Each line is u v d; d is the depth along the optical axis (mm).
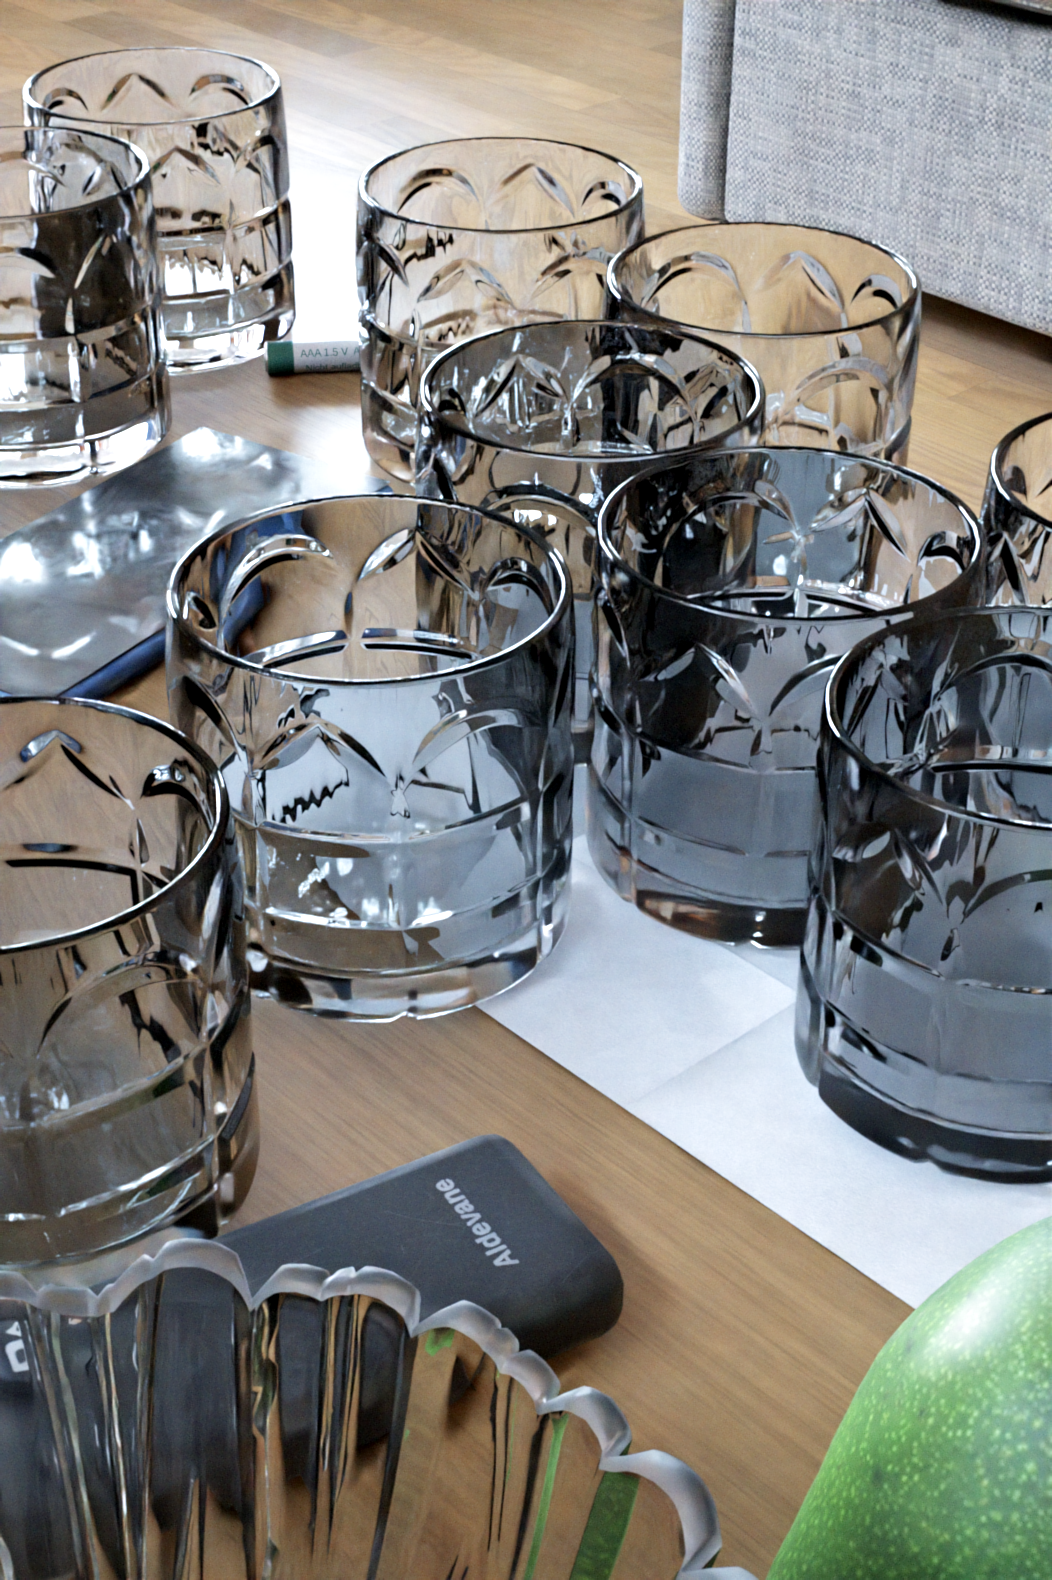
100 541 655
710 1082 480
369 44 2534
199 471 692
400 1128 469
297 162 2220
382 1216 421
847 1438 343
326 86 2412
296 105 2361
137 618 619
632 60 2490
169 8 2645
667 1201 452
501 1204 423
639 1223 447
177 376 771
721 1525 389
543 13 2635
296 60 2485
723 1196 454
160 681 611
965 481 1667
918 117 1761
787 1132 468
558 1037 492
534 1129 469
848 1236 444
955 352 1856
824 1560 336
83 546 652
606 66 2472
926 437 1727
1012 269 1750
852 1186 455
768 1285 434
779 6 1820
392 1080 481
